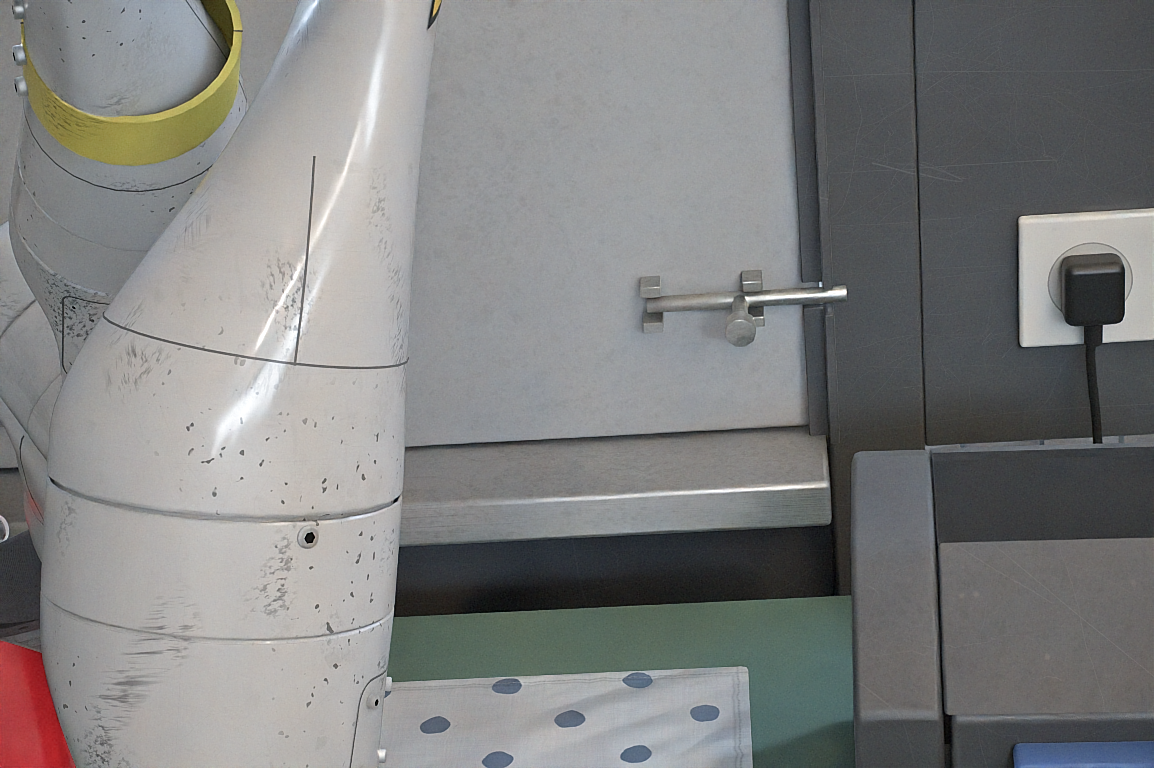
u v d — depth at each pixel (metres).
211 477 0.588
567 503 1.439
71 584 0.606
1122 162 1.432
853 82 1.418
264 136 0.605
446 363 1.481
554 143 1.417
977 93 1.419
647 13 1.381
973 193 1.446
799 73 1.382
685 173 1.421
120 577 0.596
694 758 1.301
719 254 1.442
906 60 1.411
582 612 1.451
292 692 0.604
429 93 1.408
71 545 0.605
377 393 0.609
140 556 0.593
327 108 0.595
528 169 1.425
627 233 1.439
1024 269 1.455
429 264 1.454
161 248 0.613
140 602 0.594
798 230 1.432
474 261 1.452
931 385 1.501
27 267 0.776
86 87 0.679
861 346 1.490
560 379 1.482
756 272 1.440
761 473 1.442
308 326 0.591
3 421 0.907
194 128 0.707
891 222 1.454
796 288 1.439
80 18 0.653
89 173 0.715
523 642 1.426
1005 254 1.461
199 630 0.594
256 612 0.595
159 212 0.731
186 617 0.593
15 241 0.775
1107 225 1.440
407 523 1.450
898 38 1.405
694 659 1.393
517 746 1.326
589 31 1.387
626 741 1.322
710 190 1.425
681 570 1.595
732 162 1.416
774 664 1.381
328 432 0.597
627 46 1.390
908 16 1.400
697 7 1.378
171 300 0.597
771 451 1.466
